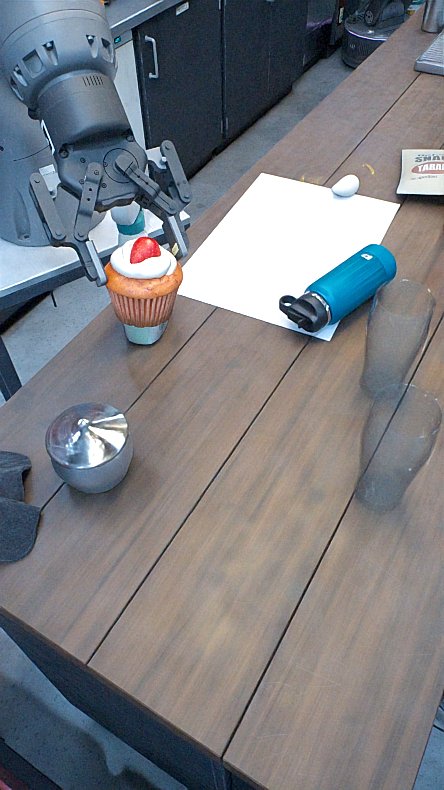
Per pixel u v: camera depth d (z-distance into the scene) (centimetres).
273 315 95.0
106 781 138.4
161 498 73.7
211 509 72.5
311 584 66.0
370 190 118.6
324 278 89.9
